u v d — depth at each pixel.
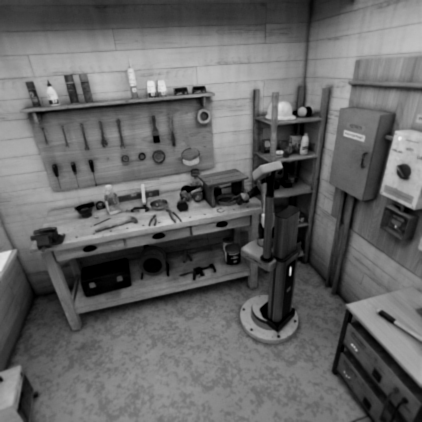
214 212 2.247
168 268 2.651
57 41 1.959
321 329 2.261
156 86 2.247
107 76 2.129
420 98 1.533
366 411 1.662
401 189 1.629
